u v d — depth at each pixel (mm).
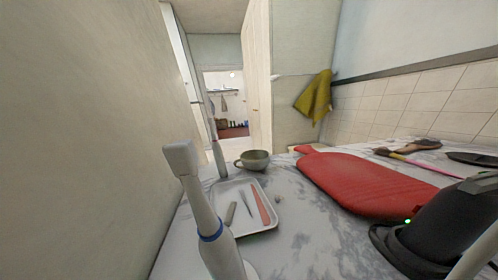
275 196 270
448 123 495
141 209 175
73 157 111
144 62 264
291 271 154
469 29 419
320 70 926
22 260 76
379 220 207
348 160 334
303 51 852
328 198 261
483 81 414
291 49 834
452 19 444
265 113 1138
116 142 157
